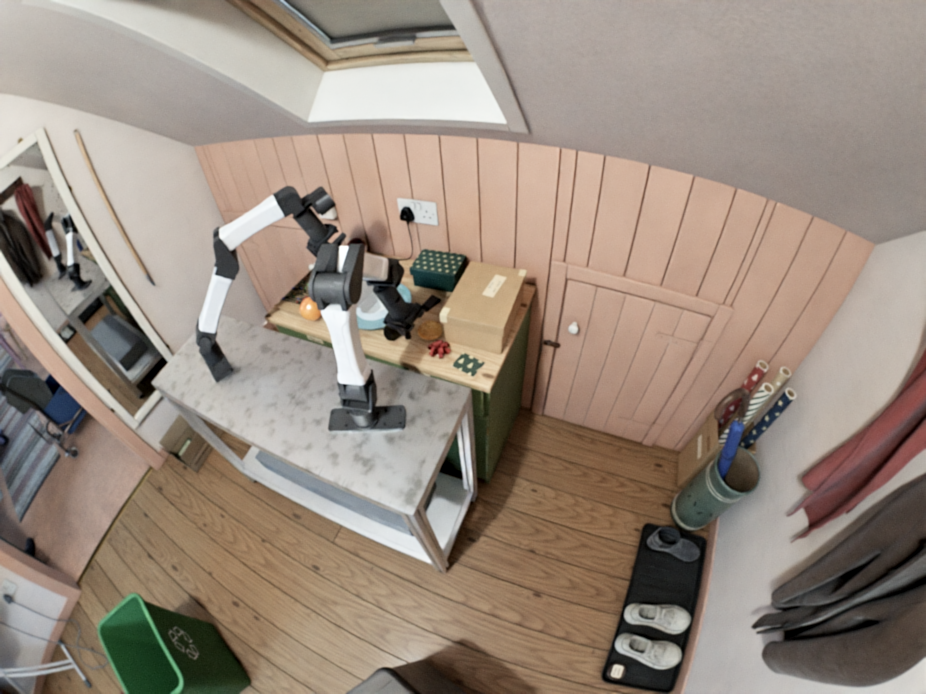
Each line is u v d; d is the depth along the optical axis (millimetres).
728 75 427
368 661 1161
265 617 1261
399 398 1017
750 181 738
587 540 1444
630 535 1433
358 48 912
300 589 1354
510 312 1094
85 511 1507
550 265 1272
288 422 982
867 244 675
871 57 198
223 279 972
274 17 745
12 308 848
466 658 1166
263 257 1879
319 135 1219
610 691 1017
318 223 1042
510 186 1108
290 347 1168
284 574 1395
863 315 712
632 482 1593
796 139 488
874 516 422
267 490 1663
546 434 1798
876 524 387
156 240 1474
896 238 556
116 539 1425
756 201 800
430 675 961
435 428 951
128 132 1137
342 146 1222
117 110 939
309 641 1206
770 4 243
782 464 1004
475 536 1498
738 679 678
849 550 431
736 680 683
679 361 1282
